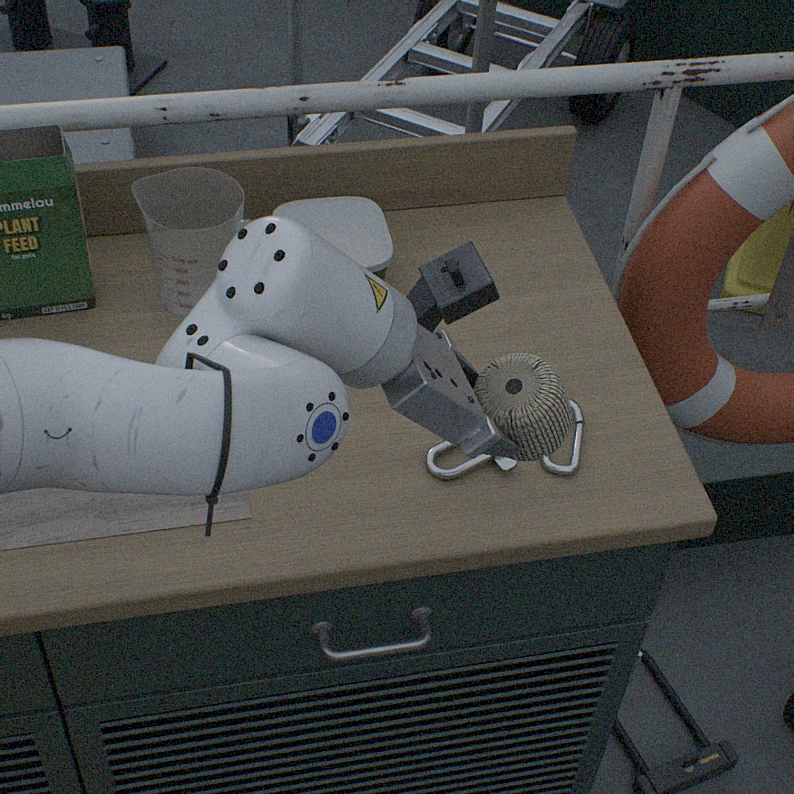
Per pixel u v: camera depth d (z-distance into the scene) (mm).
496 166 1425
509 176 1439
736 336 2578
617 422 1233
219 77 3128
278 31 3292
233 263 791
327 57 3218
